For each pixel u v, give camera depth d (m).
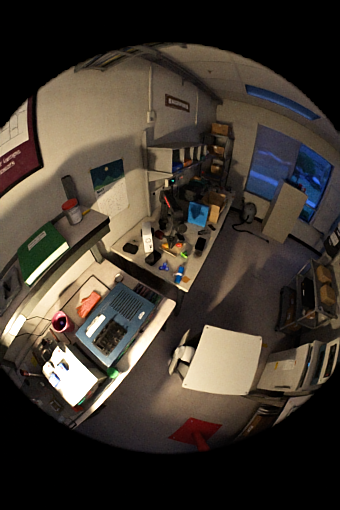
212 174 2.500
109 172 0.857
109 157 0.787
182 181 1.954
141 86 0.545
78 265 0.938
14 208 0.365
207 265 2.181
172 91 0.794
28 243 0.440
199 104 1.277
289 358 0.718
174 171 1.072
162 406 0.825
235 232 2.748
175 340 1.428
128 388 0.969
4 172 0.222
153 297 0.878
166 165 1.012
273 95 0.582
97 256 1.027
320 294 0.828
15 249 0.431
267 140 1.737
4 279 0.306
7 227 0.353
